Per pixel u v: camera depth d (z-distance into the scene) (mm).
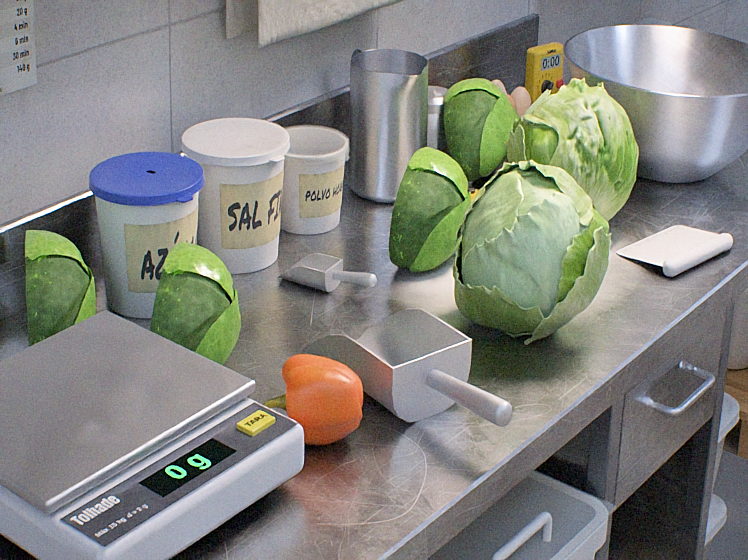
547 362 1683
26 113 1710
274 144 1840
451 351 1559
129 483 1311
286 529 1375
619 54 2350
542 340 1730
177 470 1333
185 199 1692
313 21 1968
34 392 1413
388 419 1560
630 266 1922
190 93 1936
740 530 2901
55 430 1353
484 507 1482
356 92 2049
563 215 1654
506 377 1649
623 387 1699
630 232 2021
